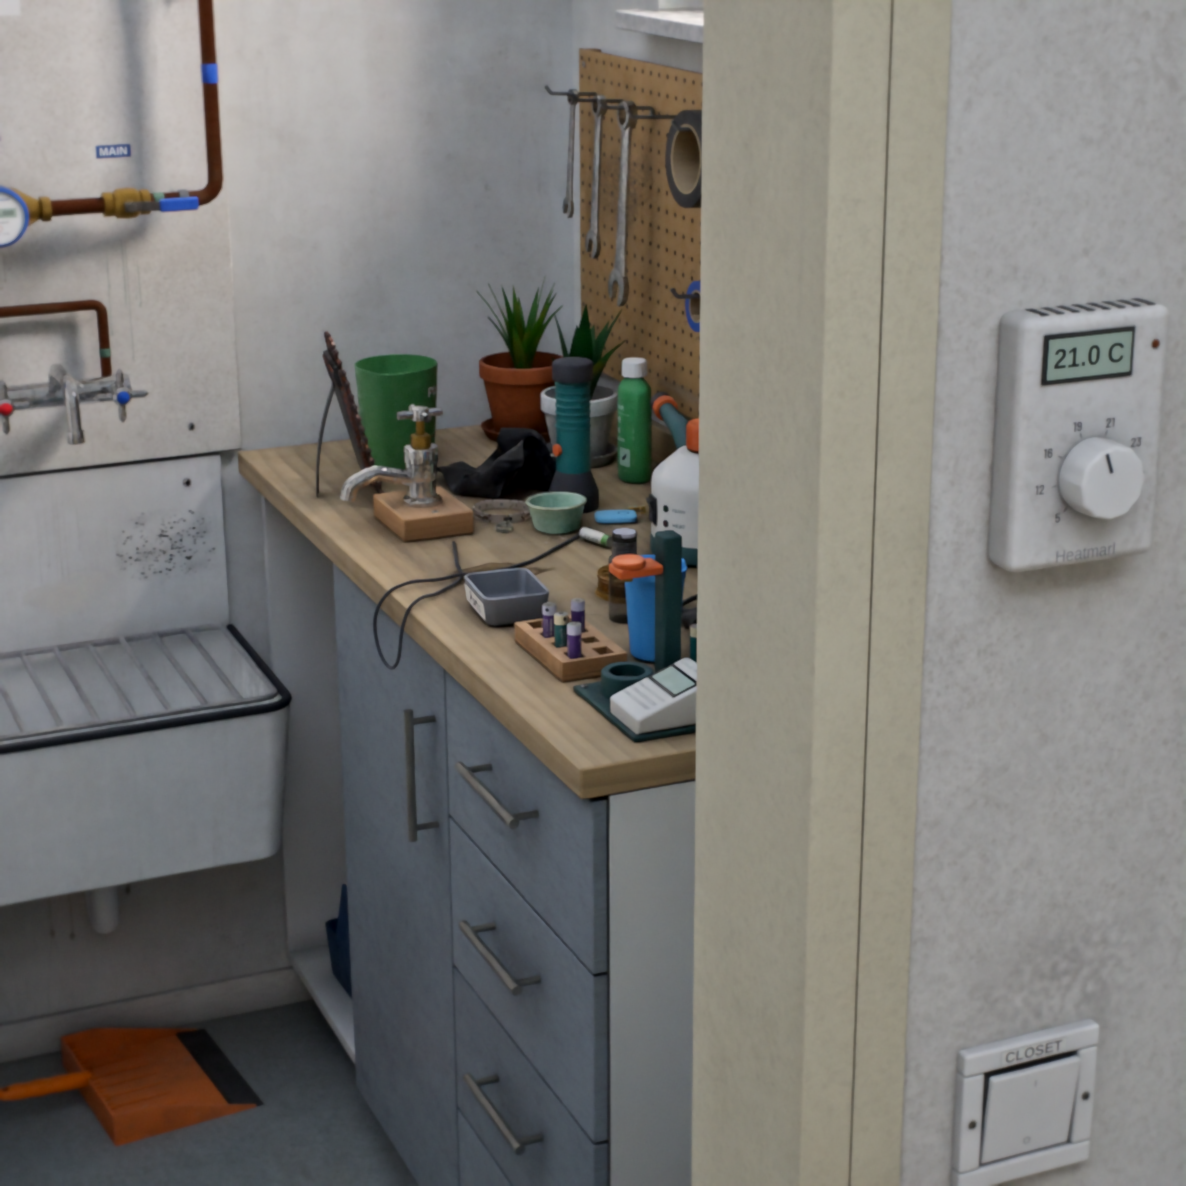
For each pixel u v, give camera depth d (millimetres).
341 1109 3147
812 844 1090
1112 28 1026
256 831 2966
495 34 3119
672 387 2957
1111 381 1055
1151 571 1129
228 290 3058
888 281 1014
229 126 3010
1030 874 1156
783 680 1092
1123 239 1063
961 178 1018
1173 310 1087
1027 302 1052
